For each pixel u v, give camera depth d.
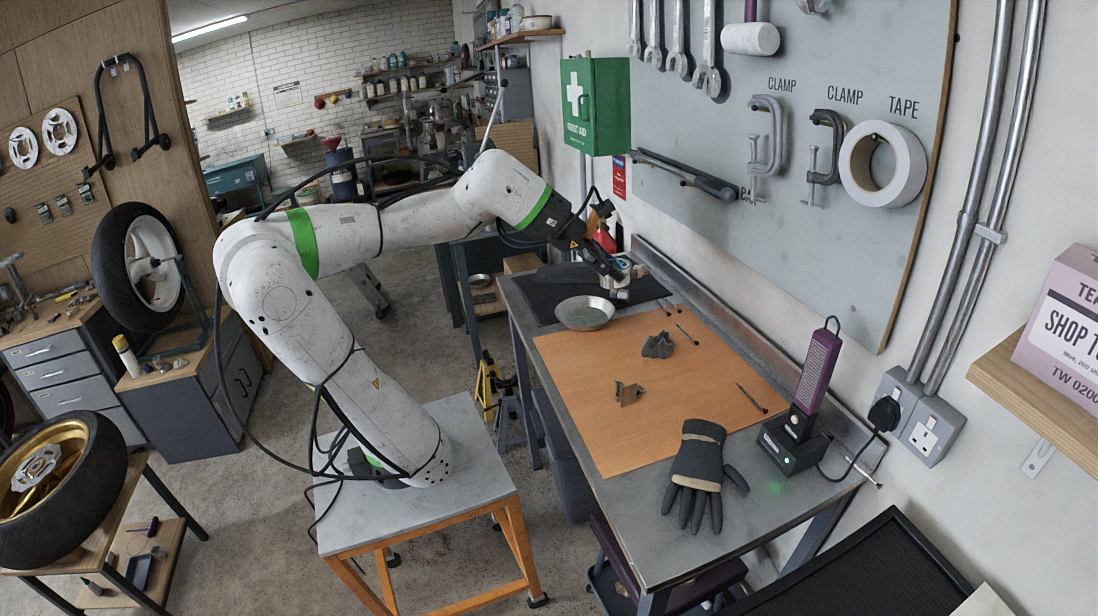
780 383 0.861
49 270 1.524
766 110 0.672
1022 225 0.364
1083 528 0.296
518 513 0.950
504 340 2.572
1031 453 0.373
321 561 1.353
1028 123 0.325
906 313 0.565
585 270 1.344
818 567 0.506
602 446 0.758
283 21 4.259
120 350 1.401
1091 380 0.230
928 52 0.397
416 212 0.773
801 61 0.604
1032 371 0.286
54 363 1.279
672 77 0.971
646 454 0.735
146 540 1.132
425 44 5.106
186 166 1.675
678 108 0.985
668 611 0.858
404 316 2.859
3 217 1.272
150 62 1.377
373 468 0.898
